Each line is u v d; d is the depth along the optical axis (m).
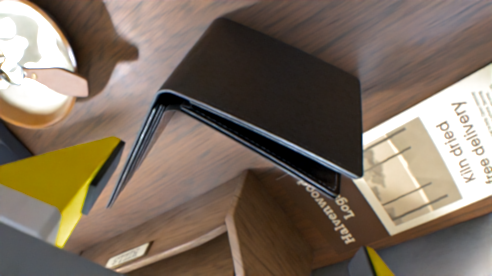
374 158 0.275
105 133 0.378
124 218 0.451
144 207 0.425
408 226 0.298
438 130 0.235
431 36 0.200
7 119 0.375
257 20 0.250
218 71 0.210
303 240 0.357
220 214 0.322
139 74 0.319
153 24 0.284
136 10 0.281
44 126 0.361
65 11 0.305
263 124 0.187
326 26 0.231
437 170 0.255
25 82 0.368
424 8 0.191
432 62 0.210
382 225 0.310
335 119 0.204
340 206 0.318
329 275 0.390
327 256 0.362
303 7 0.229
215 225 0.315
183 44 0.286
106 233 0.483
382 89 0.240
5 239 0.062
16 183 0.089
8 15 0.320
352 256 0.348
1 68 0.365
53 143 0.416
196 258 0.353
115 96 0.344
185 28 0.276
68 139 0.404
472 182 0.245
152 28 0.287
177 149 0.356
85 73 0.340
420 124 0.240
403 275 0.315
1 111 0.376
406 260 0.322
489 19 0.172
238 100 0.196
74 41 0.322
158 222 0.408
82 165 0.107
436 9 0.188
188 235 0.338
